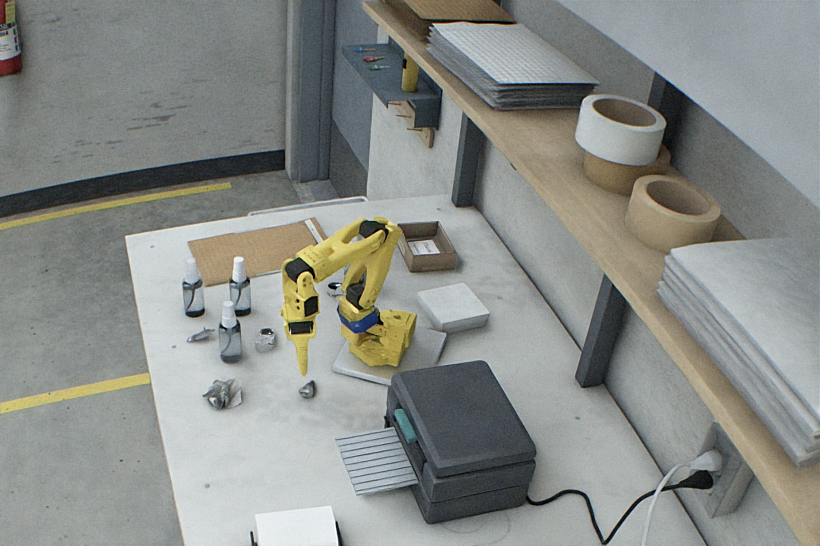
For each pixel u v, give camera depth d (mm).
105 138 3203
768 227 975
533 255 1627
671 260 811
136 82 3049
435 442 1188
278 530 1169
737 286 770
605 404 1443
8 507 2379
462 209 1800
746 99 568
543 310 1592
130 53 2940
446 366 1287
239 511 1262
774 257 813
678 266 806
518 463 1211
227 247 1660
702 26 587
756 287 772
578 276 1482
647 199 890
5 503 2387
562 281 1543
